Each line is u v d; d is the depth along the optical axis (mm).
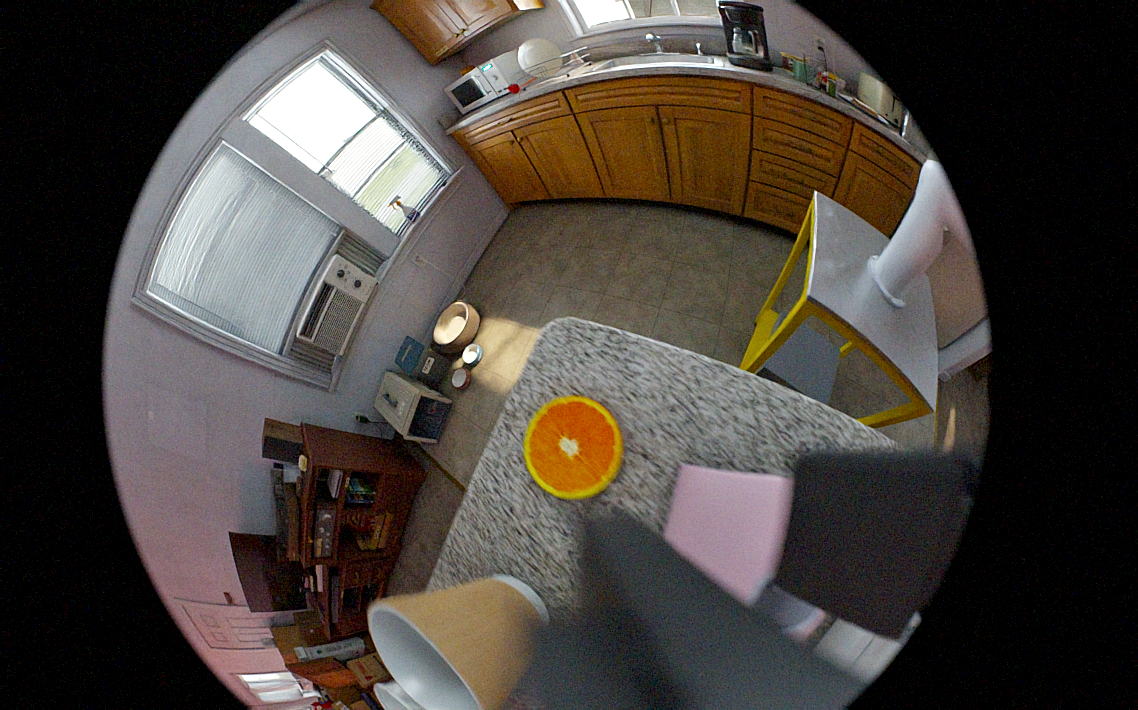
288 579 717
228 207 309
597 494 165
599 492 165
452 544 200
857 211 348
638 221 1303
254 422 745
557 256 1473
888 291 148
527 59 578
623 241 1304
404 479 1253
